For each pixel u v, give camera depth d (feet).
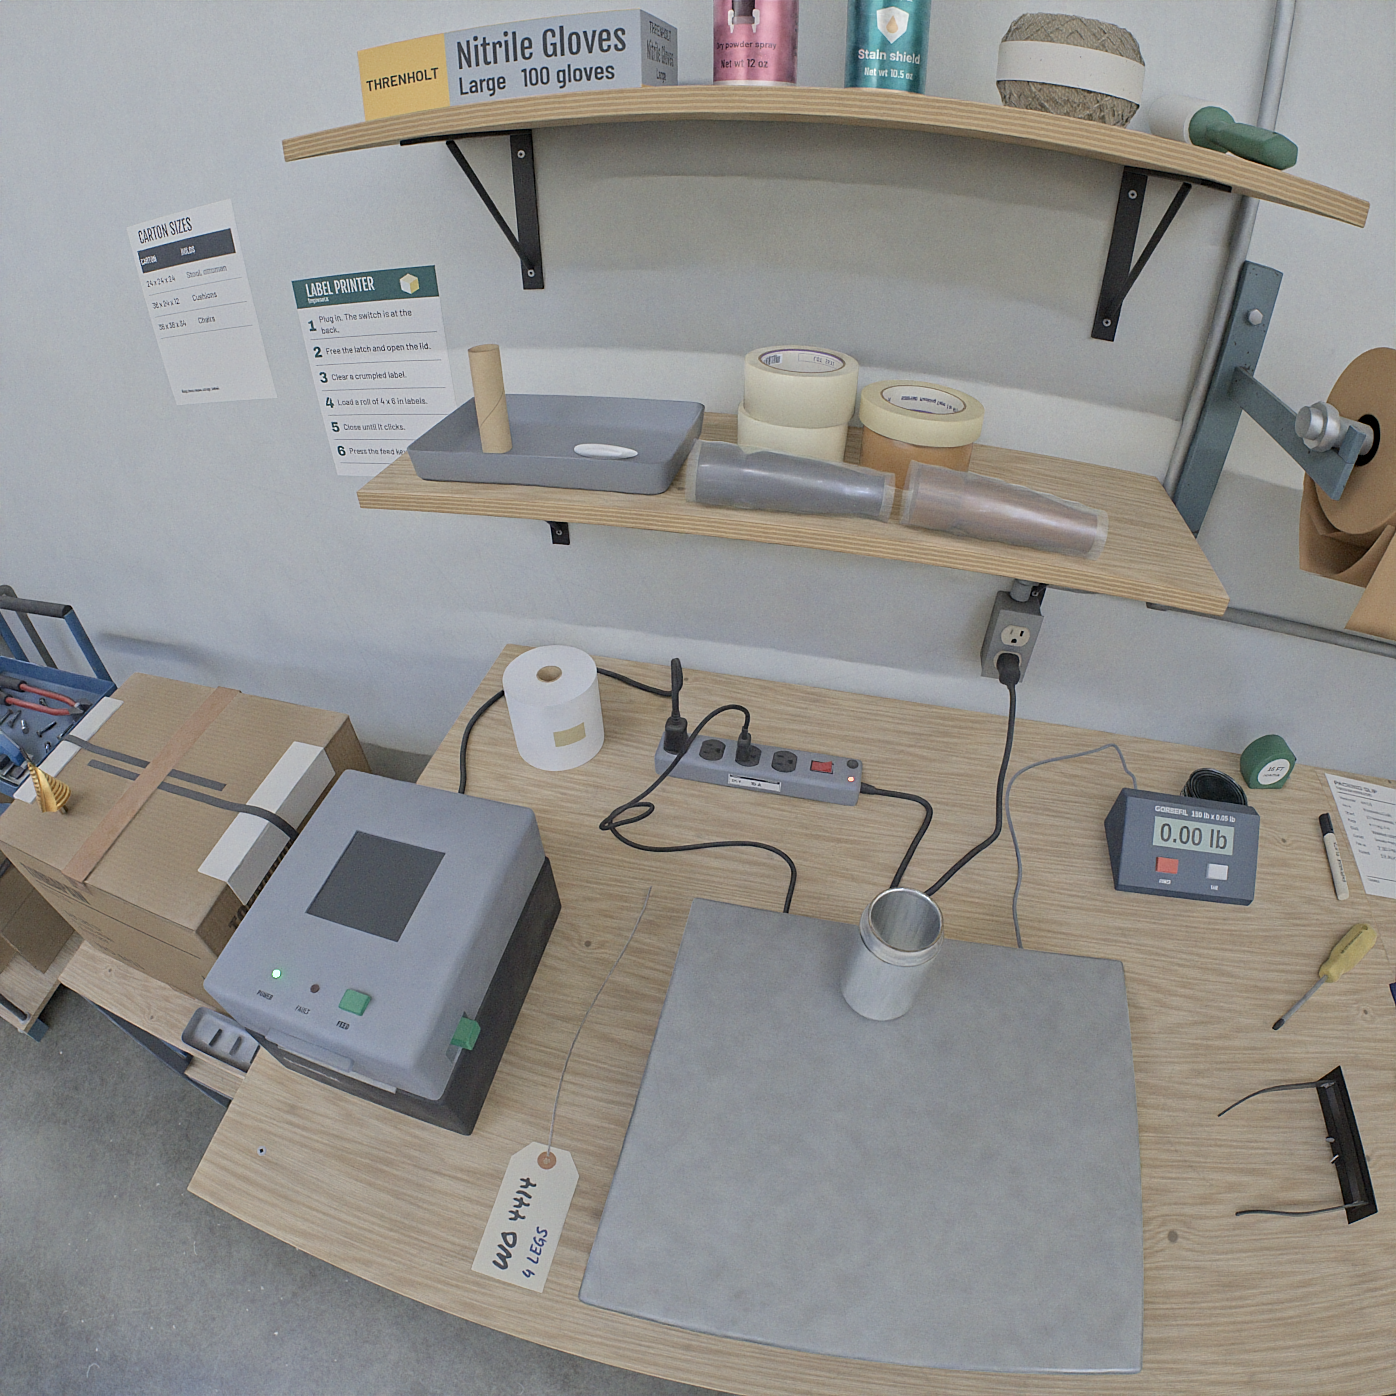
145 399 3.054
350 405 2.894
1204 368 2.008
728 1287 1.417
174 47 1.868
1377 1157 1.602
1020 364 2.241
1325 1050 1.907
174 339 2.796
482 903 1.825
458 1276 1.580
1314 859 2.498
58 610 3.441
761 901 2.481
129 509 3.590
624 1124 1.920
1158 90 1.539
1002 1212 1.511
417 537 3.306
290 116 2.066
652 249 2.261
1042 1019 1.892
